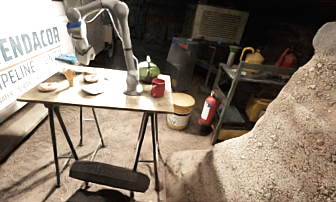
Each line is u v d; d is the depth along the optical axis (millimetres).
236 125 1819
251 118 1891
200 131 2072
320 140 607
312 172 615
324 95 632
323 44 666
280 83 1561
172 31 5971
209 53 3107
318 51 693
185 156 1451
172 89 2985
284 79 1585
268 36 3982
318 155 604
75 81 1056
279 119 798
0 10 971
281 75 1580
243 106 2809
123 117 2096
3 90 1045
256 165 872
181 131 2021
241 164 955
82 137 1576
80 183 1300
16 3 1078
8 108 1105
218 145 1212
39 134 1664
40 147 1534
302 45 3065
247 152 953
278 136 793
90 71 1182
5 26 1010
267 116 887
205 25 3163
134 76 934
